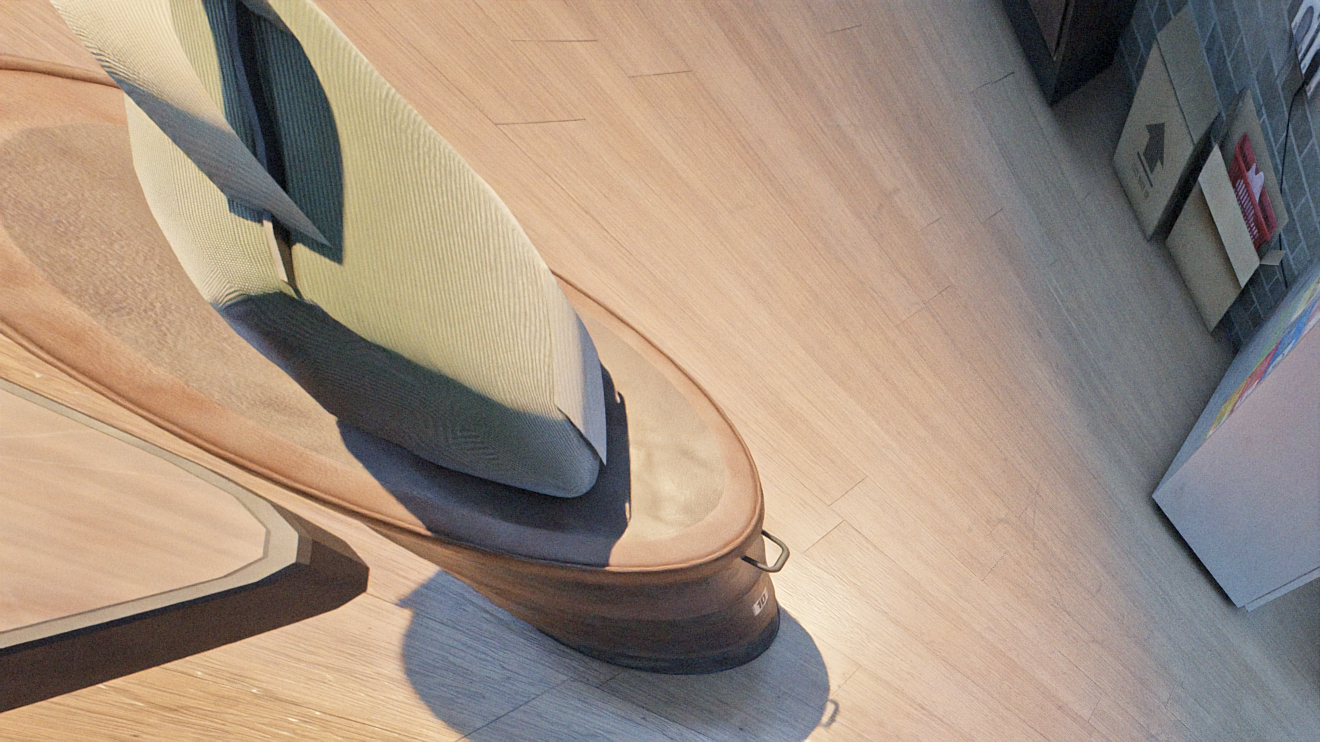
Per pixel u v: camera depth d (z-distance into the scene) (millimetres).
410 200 375
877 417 1139
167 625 234
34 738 604
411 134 388
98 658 231
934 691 1098
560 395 428
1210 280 2118
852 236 1192
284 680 661
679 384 555
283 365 380
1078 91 1836
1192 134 1800
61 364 399
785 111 1155
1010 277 1495
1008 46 1637
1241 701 1963
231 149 318
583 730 761
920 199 1334
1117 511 1648
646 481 516
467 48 883
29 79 424
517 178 873
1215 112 1925
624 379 526
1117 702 1487
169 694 633
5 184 404
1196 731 1728
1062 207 1700
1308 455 1415
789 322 1061
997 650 1230
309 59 363
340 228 349
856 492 1072
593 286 888
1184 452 1727
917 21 1427
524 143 889
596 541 488
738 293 1015
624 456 510
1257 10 1835
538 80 920
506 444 411
